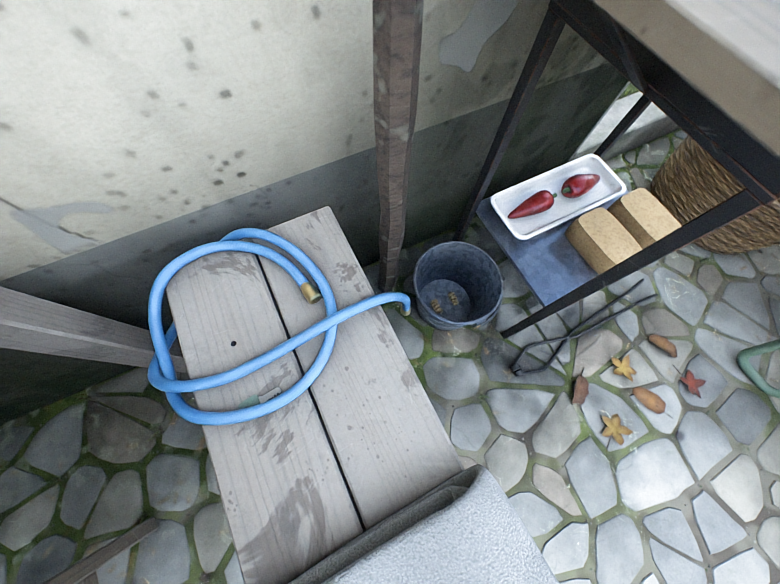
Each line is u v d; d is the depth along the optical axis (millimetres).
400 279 930
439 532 285
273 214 559
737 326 912
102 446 749
